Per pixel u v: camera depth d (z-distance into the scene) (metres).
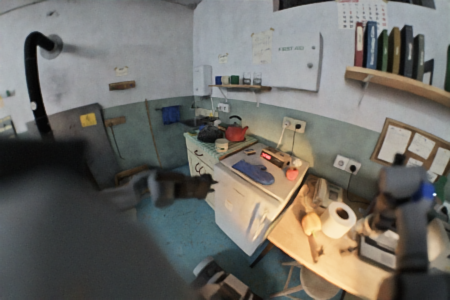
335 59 0.505
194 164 1.341
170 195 0.320
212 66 1.386
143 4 0.916
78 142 0.098
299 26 0.582
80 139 0.103
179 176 0.363
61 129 0.799
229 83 1.160
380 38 0.213
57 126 0.758
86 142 0.110
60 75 0.656
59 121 0.765
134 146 1.519
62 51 0.577
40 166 0.052
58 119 0.752
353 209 0.459
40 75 0.482
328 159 0.699
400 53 0.169
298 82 0.641
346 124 0.565
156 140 1.720
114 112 1.223
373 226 0.177
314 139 0.758
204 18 1.227
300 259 0.323
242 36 0.951
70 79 0.753
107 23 0.781
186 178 0.408
